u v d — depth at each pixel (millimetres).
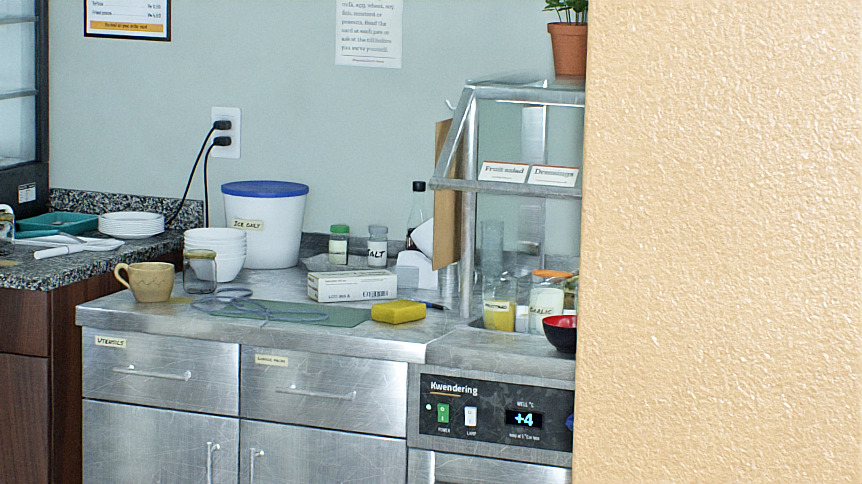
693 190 2125
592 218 2168
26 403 4544
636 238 2154
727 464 2152
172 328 4306
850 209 2070
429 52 4827
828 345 2097
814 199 2081
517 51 4750
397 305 4310
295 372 4235
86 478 4449
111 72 5135
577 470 2212
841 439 2105
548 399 4041
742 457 2145
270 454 4281
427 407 4131
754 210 2105
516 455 4085
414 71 4847
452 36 4801
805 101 2071
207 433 4328
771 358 2120
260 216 4797
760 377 2127
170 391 4346
